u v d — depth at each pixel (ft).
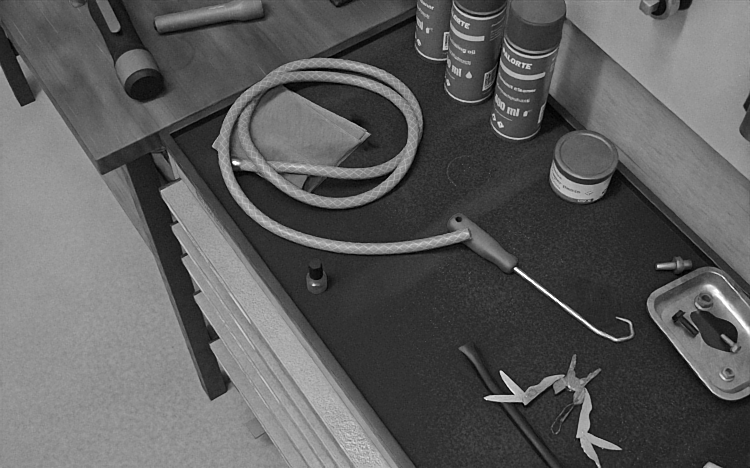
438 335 3.570
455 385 3.460
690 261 3.688
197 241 4.020
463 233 3.686
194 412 6.650
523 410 3.408
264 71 4.423
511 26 3.583
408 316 3.614
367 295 3.663
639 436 3.357
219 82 4.385
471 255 3.763
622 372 3.491
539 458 3.311
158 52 4.486
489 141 4.077
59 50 4.490
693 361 3.407
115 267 7.291
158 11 4.634
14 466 6.434
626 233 3.823
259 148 3.950
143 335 6.975
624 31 3.569
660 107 3.768
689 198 3.899
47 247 7.387
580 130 3.865
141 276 7.248
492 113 4.049
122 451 6.494
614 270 3.728
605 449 3.330
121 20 4.386
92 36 4.541
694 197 3.868
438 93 4.223
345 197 3.859
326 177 3.969
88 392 6.729
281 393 4.255
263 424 5.174
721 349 3.506
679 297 3.621
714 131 3.420
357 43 4.345
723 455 3.320
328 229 3.828
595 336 3.570
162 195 4.177
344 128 4.088
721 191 3.707
